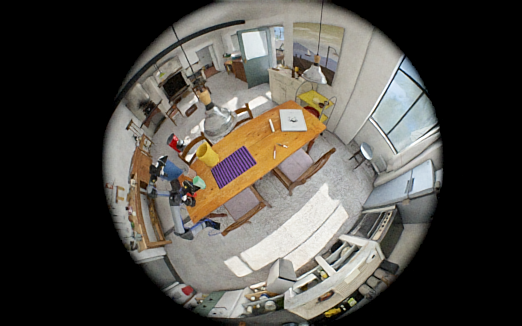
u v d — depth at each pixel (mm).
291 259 1203
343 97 1223
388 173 1134
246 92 2680
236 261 1192
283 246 1313
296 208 1541
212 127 497
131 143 1197
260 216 1521
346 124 1584
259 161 997
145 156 1692
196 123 2376
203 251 1219
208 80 3694
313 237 1333
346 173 1681
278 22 703
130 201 688
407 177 558
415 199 294
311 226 1411
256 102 2443
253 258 1231
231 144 1084
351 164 1735
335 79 1098
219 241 1343
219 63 3481
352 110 1285
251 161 999
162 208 1503
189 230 457
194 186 612
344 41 437
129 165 1017
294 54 1224
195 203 862
